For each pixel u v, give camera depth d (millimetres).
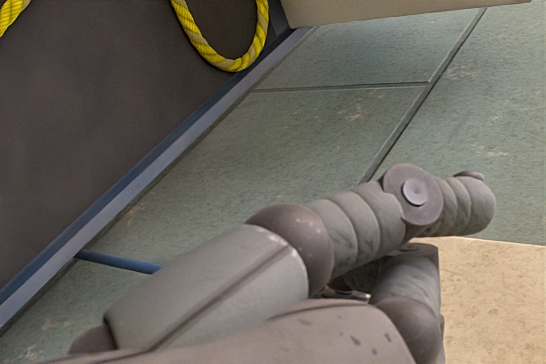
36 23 433
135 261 458
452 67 601
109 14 482
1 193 419
